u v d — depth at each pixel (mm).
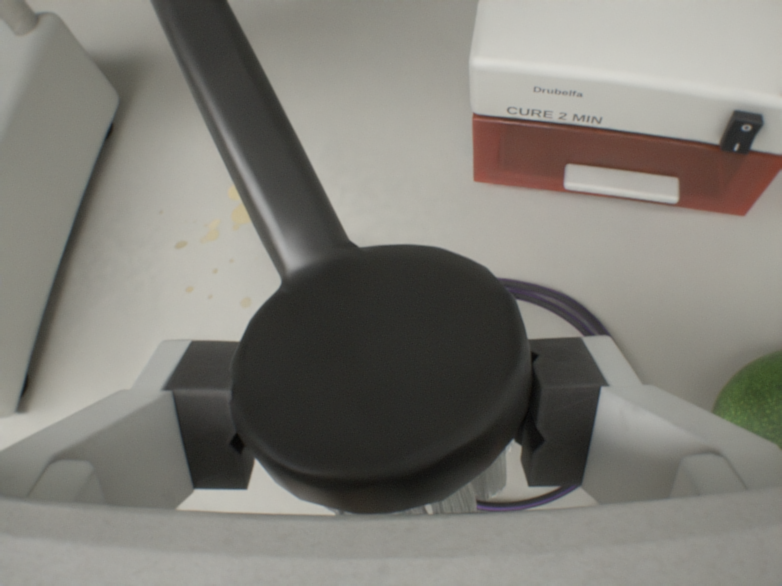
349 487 68
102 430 69
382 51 408
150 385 79
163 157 397
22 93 308
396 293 87
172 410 79
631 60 244
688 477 60
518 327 78
